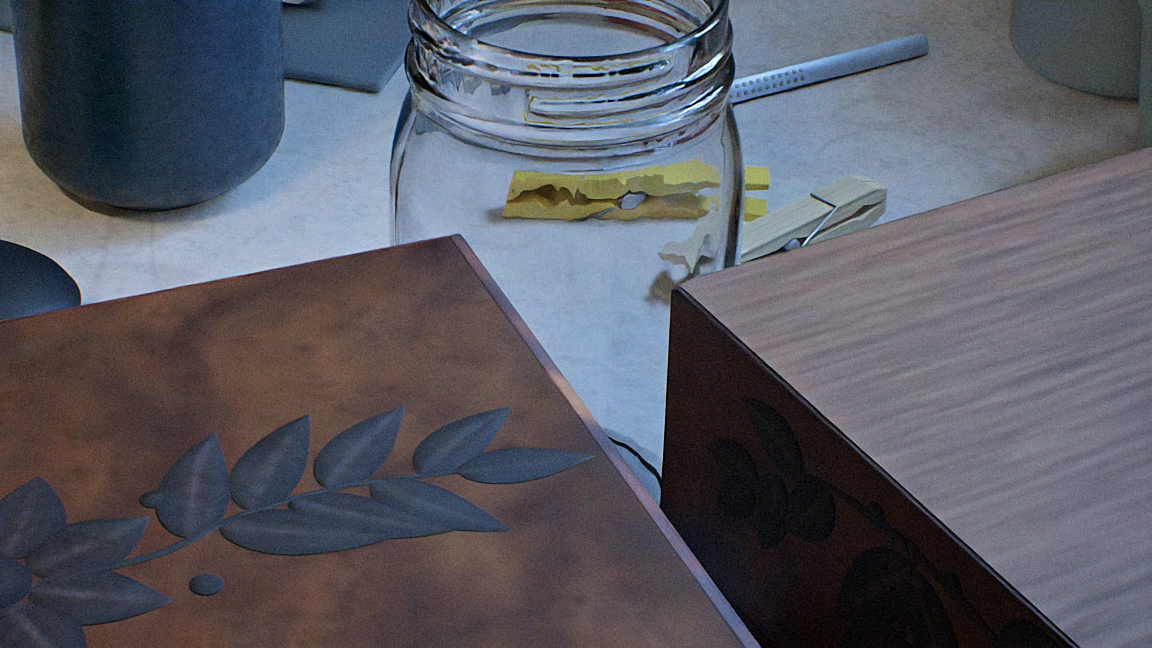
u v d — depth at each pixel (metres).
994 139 0.821
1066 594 0.484
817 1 0.895
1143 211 0.595
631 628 0.475
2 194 0.784
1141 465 0.517
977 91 0.846
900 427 0.526
